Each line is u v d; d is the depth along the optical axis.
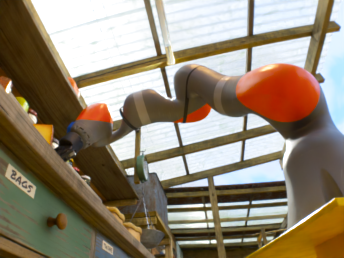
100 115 0.989
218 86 0.842
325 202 0.436
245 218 4.901
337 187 0.445
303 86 0.594
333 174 0.465
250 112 0.735
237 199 4.355
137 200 2.383
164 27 1.566
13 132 0.386
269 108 0.644
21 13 0.922
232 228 5.421
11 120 0.370
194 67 0.943
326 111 0.651
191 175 3.253
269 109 0.646
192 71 0.930
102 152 1.670
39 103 1.300
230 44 1.870
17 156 0.436
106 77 1.848
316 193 0.462
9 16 0.923
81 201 0.586
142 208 2.328
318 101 0.626
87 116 0.964
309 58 1.998
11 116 0.370
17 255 0.386
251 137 2.764
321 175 0.480
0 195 0.374
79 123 0.935
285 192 4.149
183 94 0.978
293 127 0.659
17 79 1.166
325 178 0.473
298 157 0.540
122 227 0.804
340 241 0.434
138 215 2.249
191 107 0.991
